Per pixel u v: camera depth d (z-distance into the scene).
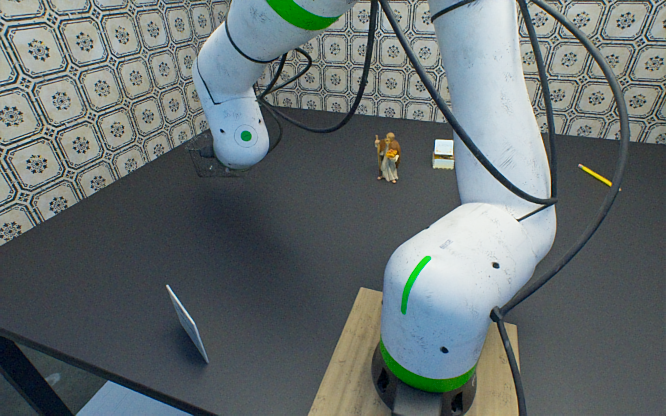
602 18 1.140
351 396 0.518
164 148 1.269
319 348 0.600
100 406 1.123
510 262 0.421
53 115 0.909
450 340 0.397
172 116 1.279
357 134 1.389
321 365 0.574
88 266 0.781
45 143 0.902
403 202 0.975
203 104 0.674
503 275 0.411
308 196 1.010
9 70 0.807
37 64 0.857
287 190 1.040
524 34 1.232
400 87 1.467
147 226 0.902
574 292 0.694
